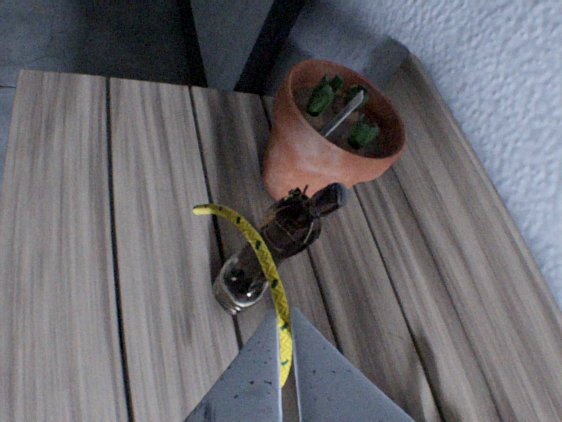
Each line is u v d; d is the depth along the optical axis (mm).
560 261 426
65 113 433
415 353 461
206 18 1615
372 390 105
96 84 474
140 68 1702
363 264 502
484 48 509
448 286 536
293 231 285
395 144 444
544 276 443
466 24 532
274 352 134
